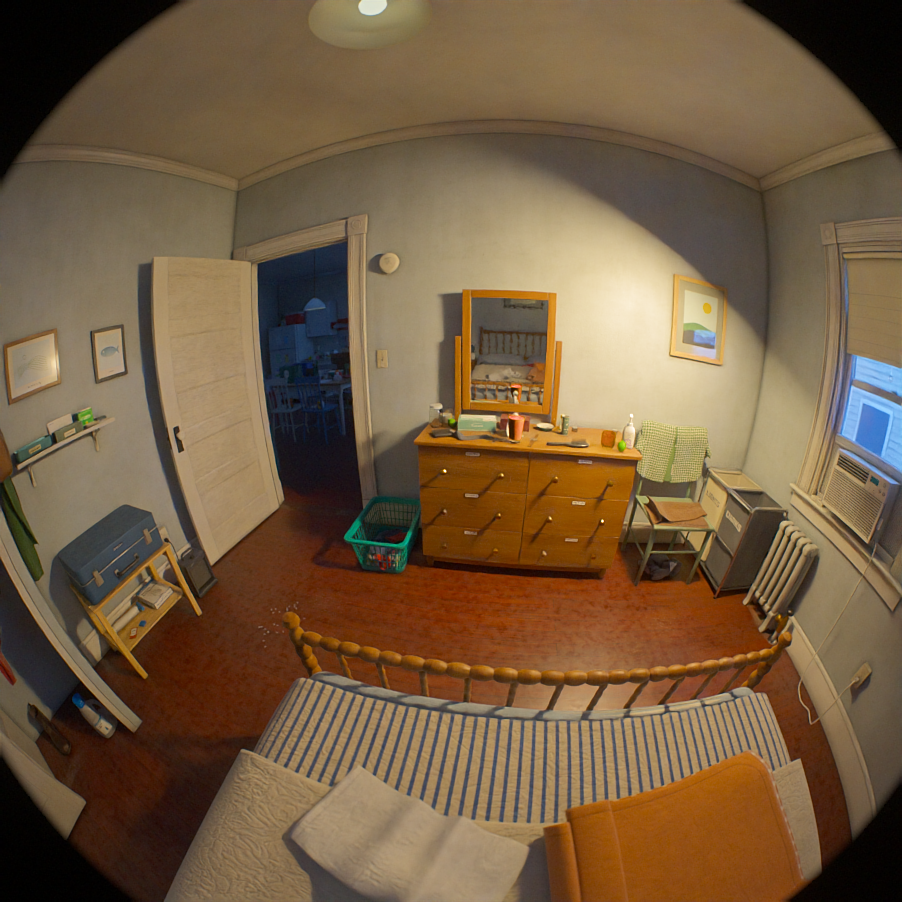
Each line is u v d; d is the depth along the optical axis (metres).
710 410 1.850
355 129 1.329
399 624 1.653
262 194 1.687
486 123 1.335
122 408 1.264
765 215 1.188
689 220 1.400
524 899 0.231
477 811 0.448
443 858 0.296
